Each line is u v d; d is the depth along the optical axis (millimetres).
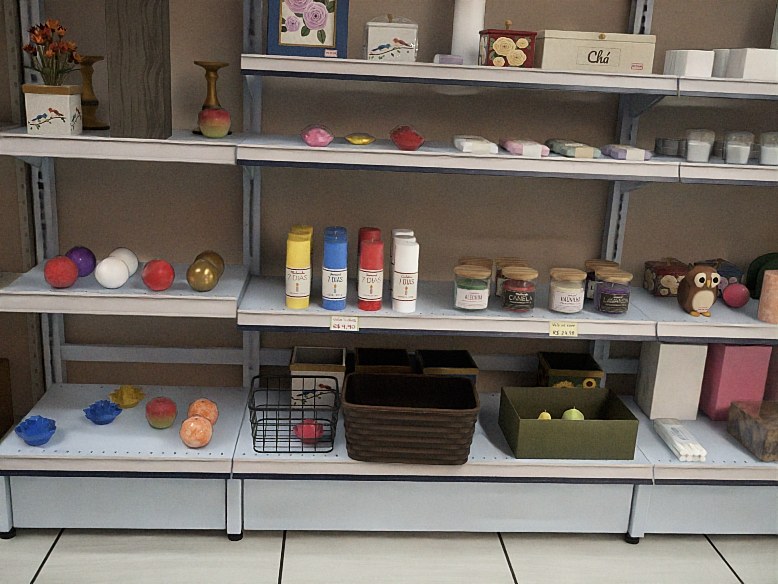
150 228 2072
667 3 2000
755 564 1863
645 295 2057
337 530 1916
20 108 1937
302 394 1954
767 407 1967
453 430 1737
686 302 1899
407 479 1773
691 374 2043
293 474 1760
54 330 2075
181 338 2155
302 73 1690
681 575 1808
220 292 1813
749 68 1763
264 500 1830
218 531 1887
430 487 1847
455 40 1877
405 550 1850
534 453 1821
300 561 1790
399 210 2098
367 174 2068
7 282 1977
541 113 2054
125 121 1685
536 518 1885
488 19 1985
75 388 2084
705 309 1897
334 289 1788
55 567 1727
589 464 1807
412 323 1785
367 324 1778
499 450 1860
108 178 2032
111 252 1879
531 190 2105
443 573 1773
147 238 2078
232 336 2162
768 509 1916
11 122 1982
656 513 1901
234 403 2042
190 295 1780
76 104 1705
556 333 1805
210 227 2080
